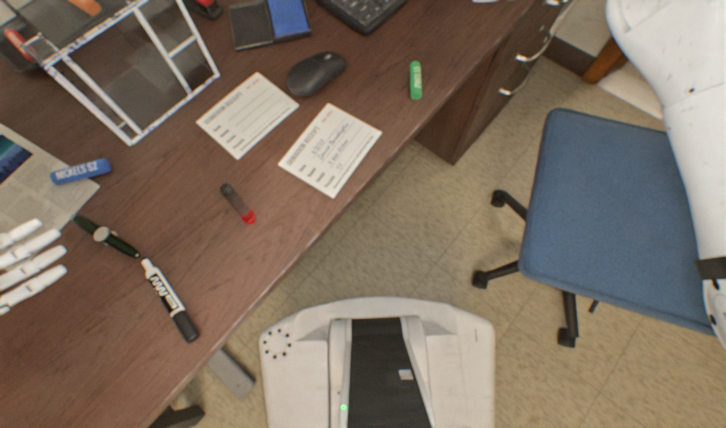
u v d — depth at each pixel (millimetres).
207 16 718
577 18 1408
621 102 1512
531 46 1116
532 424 1121
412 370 616
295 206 583
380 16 699
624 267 808
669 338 1197
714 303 334
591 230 839
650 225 851
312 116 641
